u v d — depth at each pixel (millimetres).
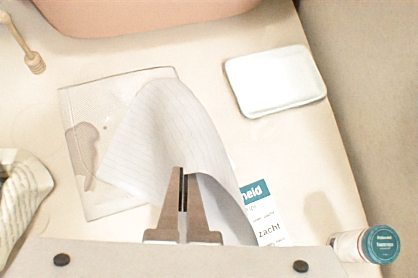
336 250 363
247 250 139
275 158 422
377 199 405
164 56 447
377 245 302
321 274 127
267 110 435
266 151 423
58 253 126
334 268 130
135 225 380
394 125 354
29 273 114
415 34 300
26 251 125
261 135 429
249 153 420
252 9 486
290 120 440
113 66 435
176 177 215
